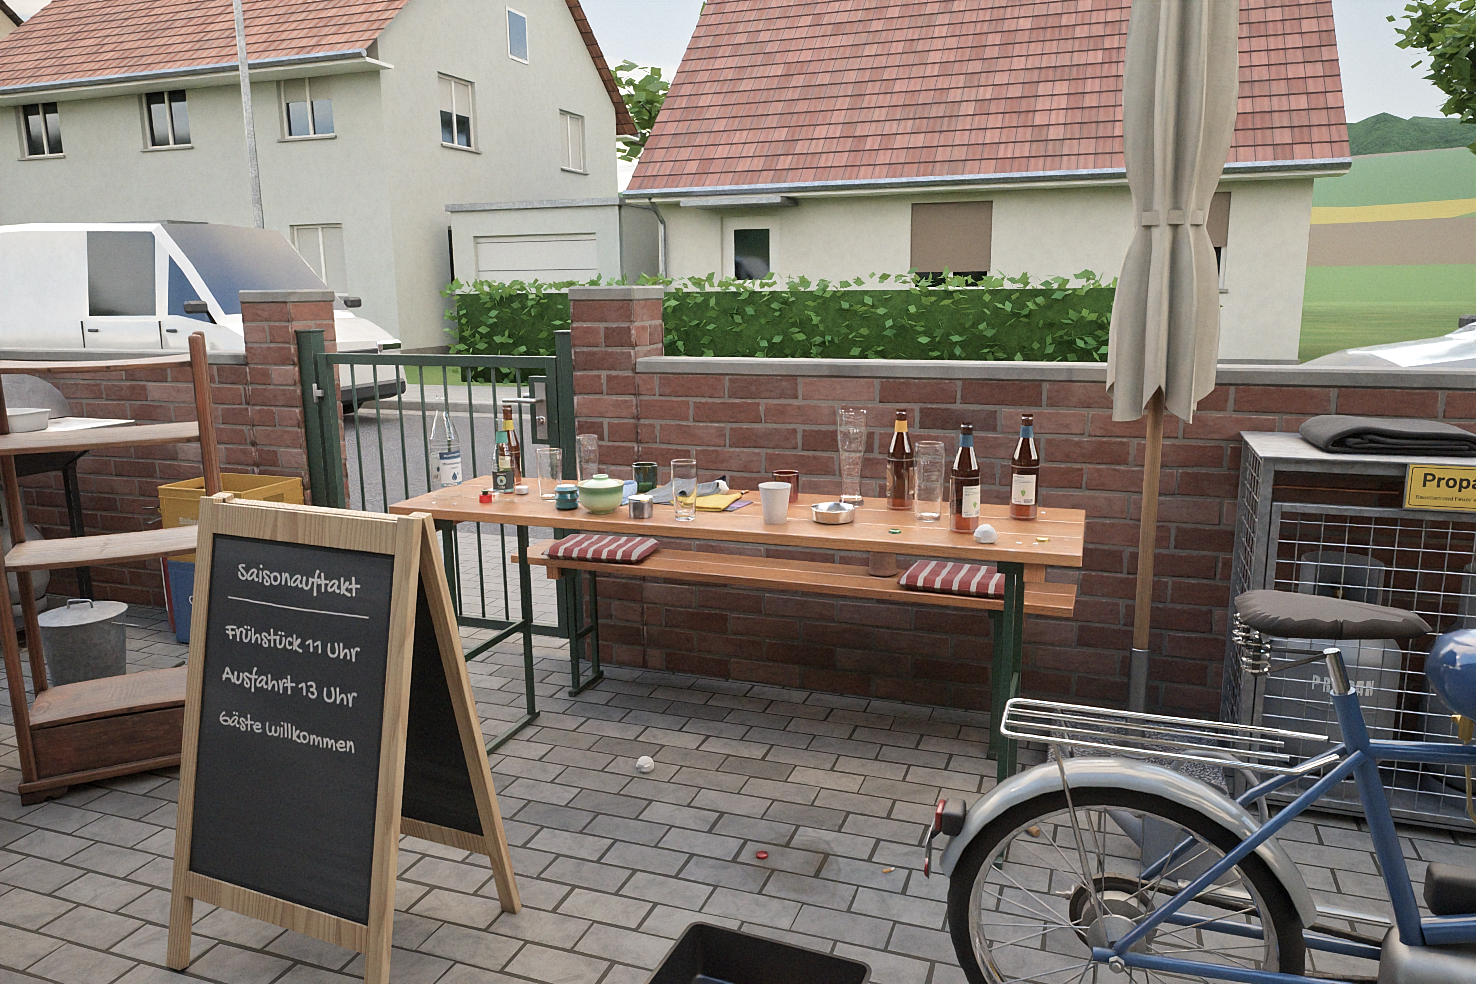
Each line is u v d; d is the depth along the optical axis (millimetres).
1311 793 1479
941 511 2583
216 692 2026
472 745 2054
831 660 3377
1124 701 3081
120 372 4211
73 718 2737
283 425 3975
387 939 1846
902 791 2733
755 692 3411
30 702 3399
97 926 2193
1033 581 2218
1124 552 3002
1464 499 2305
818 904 2243
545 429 3596
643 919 2199
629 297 3375
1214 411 2850
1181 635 2988
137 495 4312
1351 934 1581
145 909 2253
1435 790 2588
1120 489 2970
